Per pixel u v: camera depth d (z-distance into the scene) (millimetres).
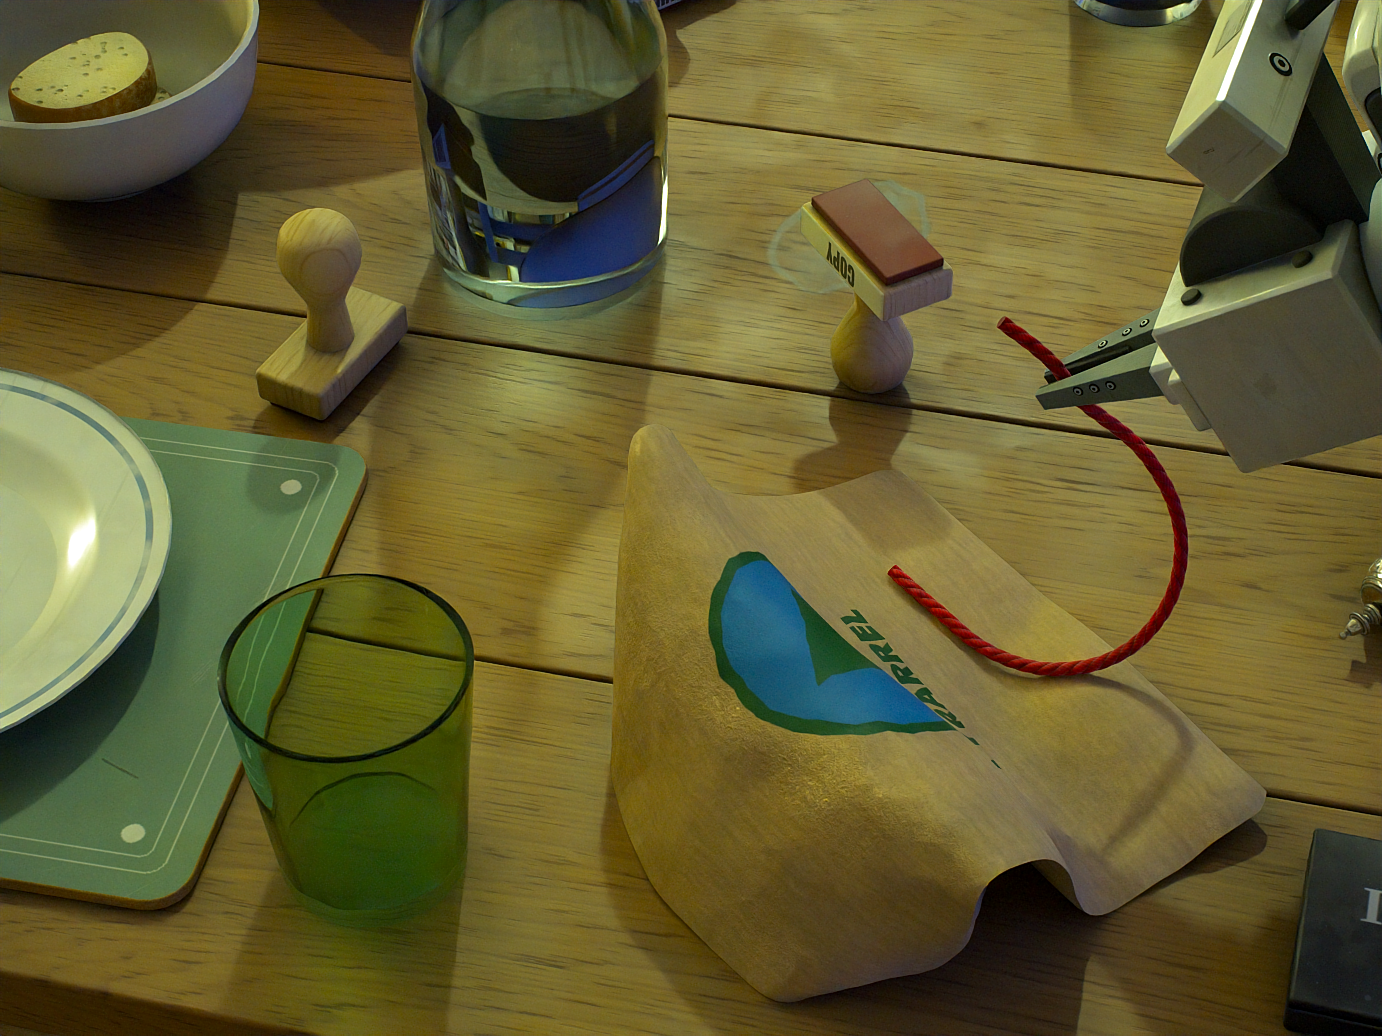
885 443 1000
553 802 878
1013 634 927
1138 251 1079
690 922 838
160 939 841
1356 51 722
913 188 1111
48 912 849
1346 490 978
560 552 961
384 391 1025
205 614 934
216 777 881
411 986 826
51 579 940
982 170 1119
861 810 793
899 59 1177
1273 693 908
